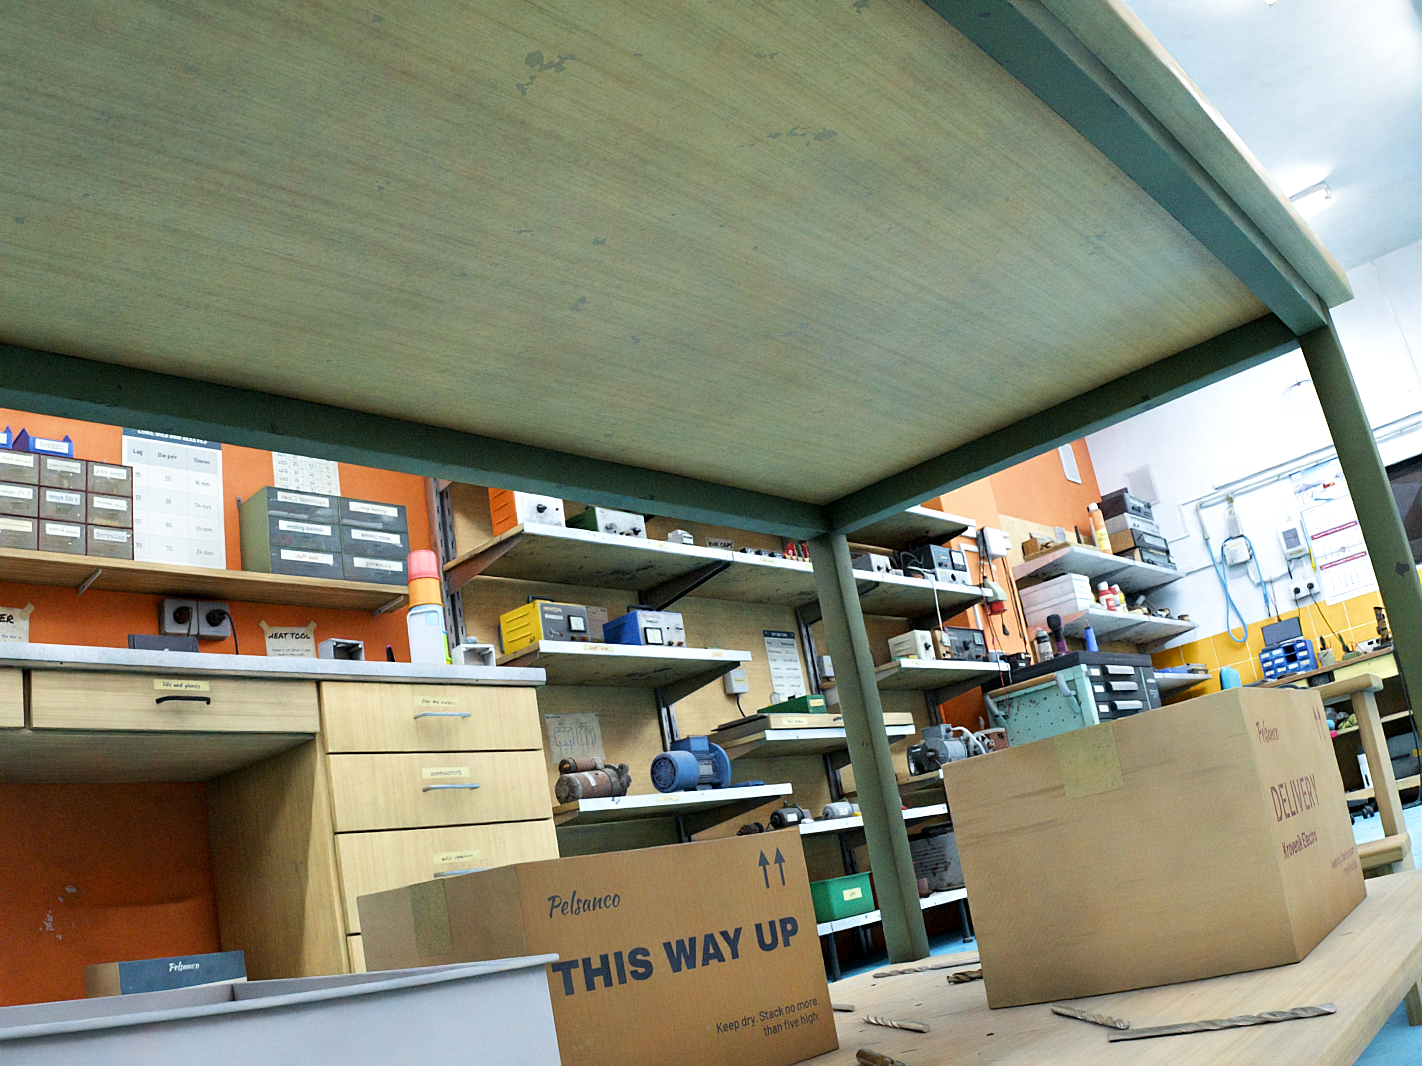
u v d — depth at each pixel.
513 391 1.099
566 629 3.076
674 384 1.149
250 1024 0.337
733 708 3.967
